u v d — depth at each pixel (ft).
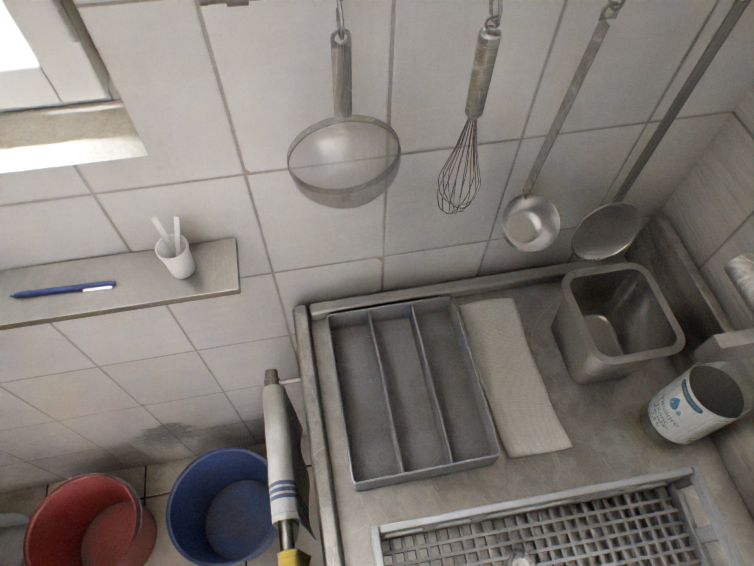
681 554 2.687
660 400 2.829
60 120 2.312
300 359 3.137
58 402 3.993
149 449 5.261
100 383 3.864
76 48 2.001
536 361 3.250
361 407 3.065
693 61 2.356
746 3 1.828
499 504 2.508
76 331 3.226
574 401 3.121
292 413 3.665
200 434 5.182
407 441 2.968
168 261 2.449
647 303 3.009
